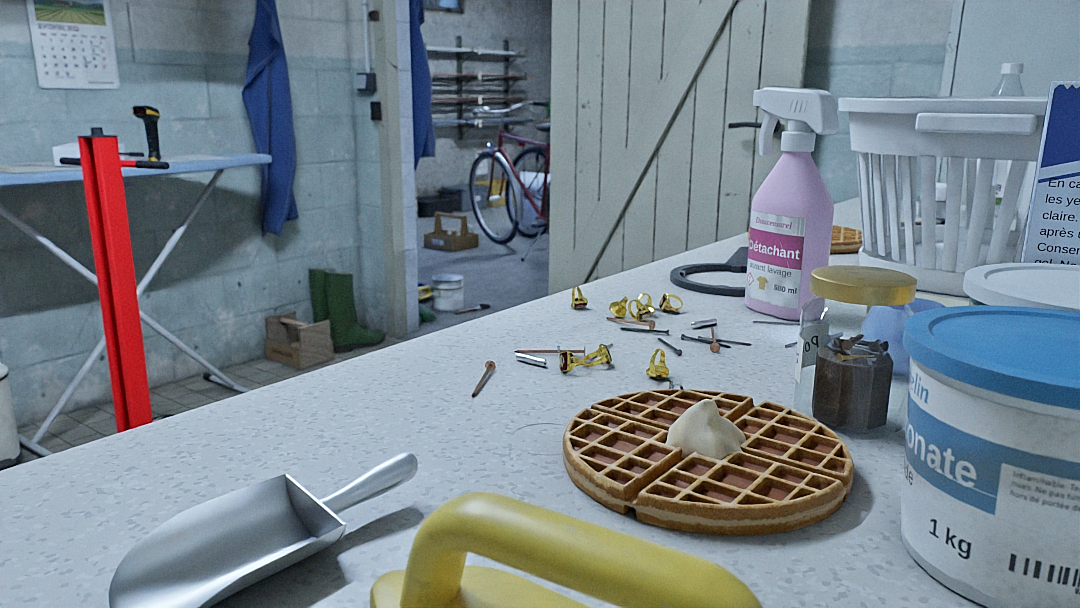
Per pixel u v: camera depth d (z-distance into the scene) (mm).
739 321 832
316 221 3605
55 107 2706
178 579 381
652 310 847
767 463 482
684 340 767
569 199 2951
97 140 2023
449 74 7318
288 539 419
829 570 402
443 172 7808
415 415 587
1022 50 1592
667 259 1134
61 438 2691
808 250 811
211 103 3129
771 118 843
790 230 814
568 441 505
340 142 3640
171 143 3031
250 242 3361
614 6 2674
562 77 2869
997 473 356
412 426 568
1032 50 1582
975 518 368
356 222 3785
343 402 610
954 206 908
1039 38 1572
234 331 3369
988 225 1225
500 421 577
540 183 6496
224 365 3359
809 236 807
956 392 366
